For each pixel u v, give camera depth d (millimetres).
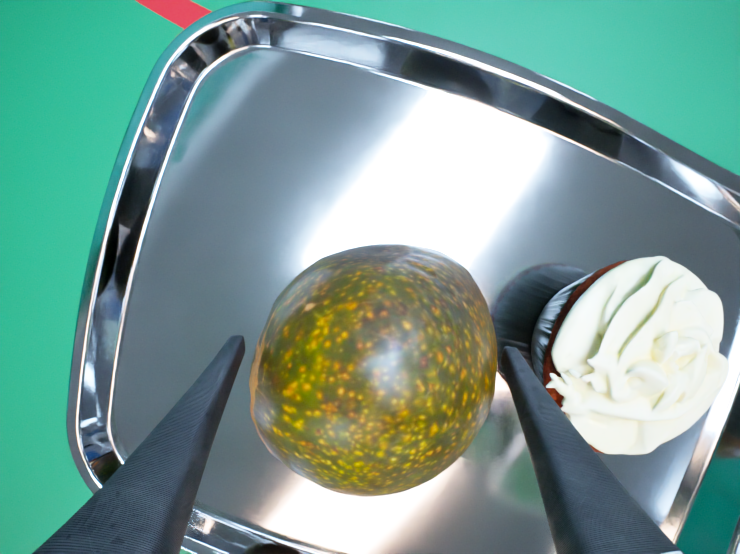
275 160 158
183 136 158
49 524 166
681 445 161
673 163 143
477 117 157
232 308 160
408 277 90
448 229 159
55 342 163
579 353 111
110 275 150
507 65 140
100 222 143
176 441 69
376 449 82
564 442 74
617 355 105
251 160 158
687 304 101
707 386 102
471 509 162
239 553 151
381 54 148
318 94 157
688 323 102
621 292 108
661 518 162
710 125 156
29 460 165
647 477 161
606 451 117
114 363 161
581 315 111
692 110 156
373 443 81
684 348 99
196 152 159
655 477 161
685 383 100
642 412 105
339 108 157
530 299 159
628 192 157
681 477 161
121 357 162
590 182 157
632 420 113
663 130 157
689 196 155
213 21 140
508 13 156
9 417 164
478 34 157
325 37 146
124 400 162
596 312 110
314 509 163
